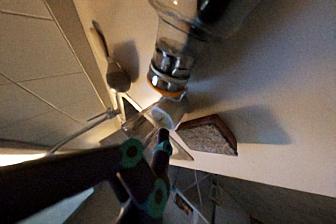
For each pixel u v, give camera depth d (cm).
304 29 5.2
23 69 20.0
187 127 14.2
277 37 5.9
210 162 20.5
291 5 5.0
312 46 5.3
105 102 48.0
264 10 5.6
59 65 24.1
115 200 140.9
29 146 32.7
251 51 6.9
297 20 5.2
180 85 7.9
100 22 16.7
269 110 8.3
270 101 7.9
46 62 21.9
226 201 196.8
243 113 9.9
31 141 32.6
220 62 8.6
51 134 37.0
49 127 34.2
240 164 14.8
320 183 9.1
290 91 6.8
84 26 21.4
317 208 94.1
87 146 68.6
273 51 6.3
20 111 24.5
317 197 87.7
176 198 157.4
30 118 27.4
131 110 52.0
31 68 20.8
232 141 10.9
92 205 129.2
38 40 18.9
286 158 9.8
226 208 188.3
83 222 118.2
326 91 5.9
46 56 21.3
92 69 30.8
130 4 11.0
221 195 199.6
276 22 5.6
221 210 181.4
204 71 10.0
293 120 7.7
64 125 38.9
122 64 20.3
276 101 7.7
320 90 6.0
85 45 24.9
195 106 13.7
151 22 10.6
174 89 8.0
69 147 52.3
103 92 42.0
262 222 185.0
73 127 43.8
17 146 29.0
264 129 9.5
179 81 7.5
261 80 7.5
